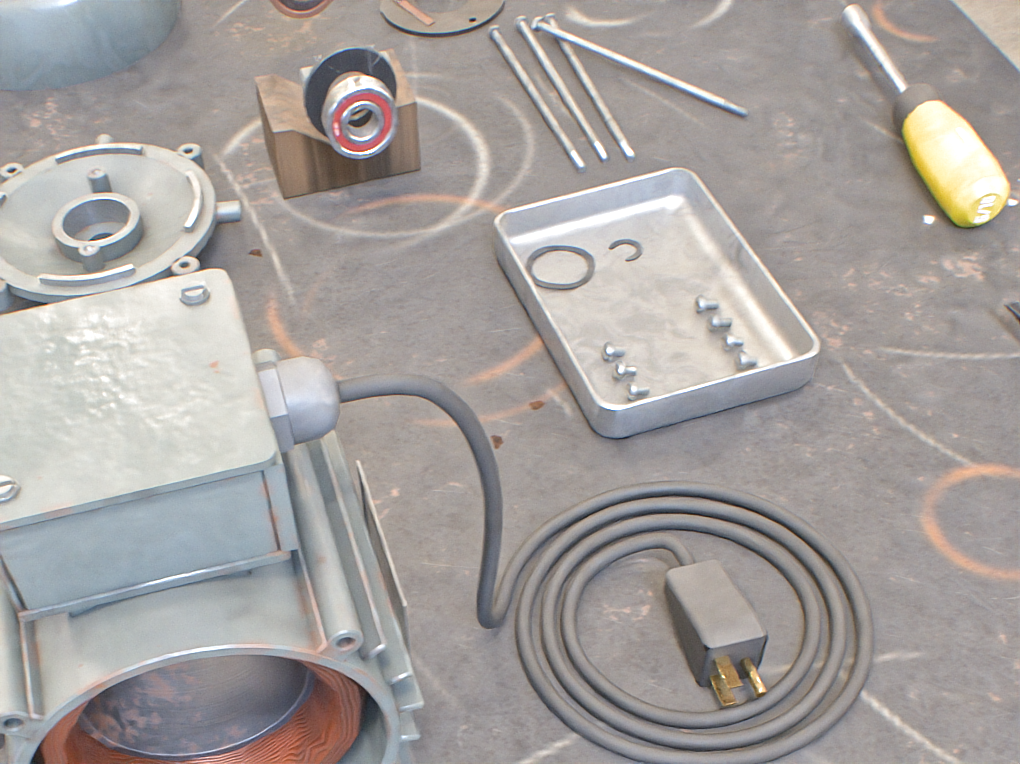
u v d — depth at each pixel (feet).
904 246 2.327
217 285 1.360
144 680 1.705
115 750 1.611
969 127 2.354
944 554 1.941
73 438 1.251
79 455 1.238
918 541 1.958
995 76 2.585
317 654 1.349
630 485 2.035
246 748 1.670
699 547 1.984
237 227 2.506
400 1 2.882
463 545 2.023
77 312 1.354
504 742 1.819
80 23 2.726
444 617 1.948
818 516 2.000
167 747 1.654
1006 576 1.910
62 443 1.248
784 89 2.616
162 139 2.687
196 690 1.717
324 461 1.555
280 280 2.409
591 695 1.824
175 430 1.246
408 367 2.254
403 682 1.524
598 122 2.603
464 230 2.448
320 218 2.501
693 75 2.667
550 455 2.113
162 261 2.342
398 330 2.308
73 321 1.346
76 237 2.501
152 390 1.280
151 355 1.308
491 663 1.895
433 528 2.047
